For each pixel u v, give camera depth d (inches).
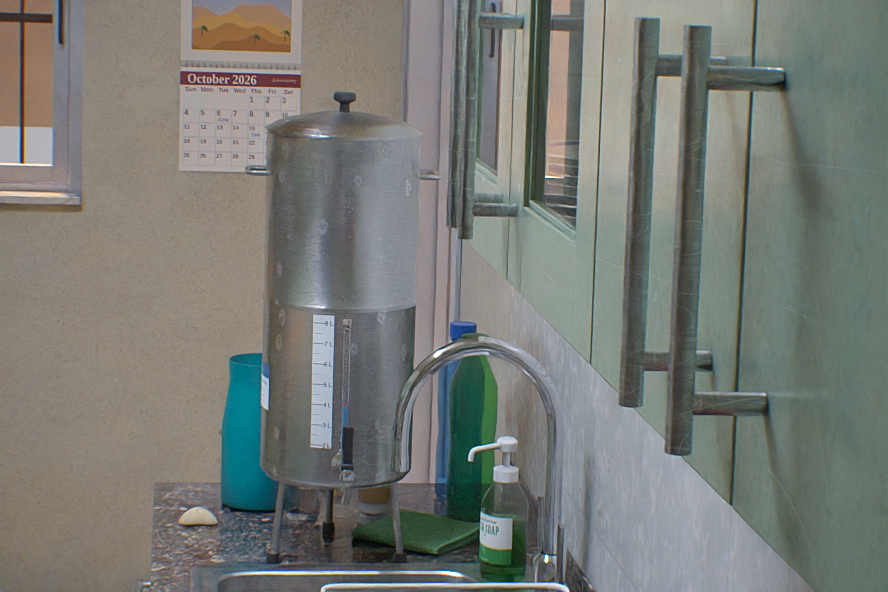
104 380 204.25
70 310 202.84
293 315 114.89
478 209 60.36
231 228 203.86
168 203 202.69
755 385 35.65
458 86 62.27
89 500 205.70
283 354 115.62
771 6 34.99
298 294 114.57
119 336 203.84
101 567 206.80
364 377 114.99
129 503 206.29
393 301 115.43
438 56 198.35
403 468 106.93
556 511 108.42
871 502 29.69
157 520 125.59
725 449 37.52
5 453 203.92
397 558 118.58
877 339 29.53
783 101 34.23
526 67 59.20
